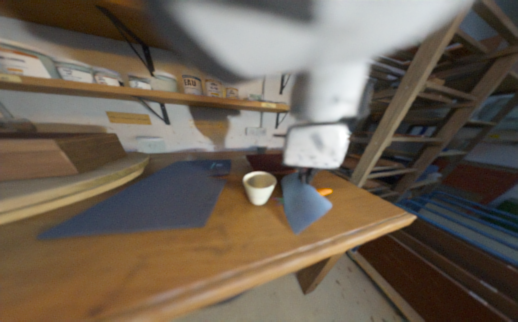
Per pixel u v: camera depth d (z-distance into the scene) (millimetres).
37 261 139
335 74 102
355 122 968
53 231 171
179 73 517
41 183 215
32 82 307
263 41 58
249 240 176
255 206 250
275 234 188
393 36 52
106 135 319
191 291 121
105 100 488
